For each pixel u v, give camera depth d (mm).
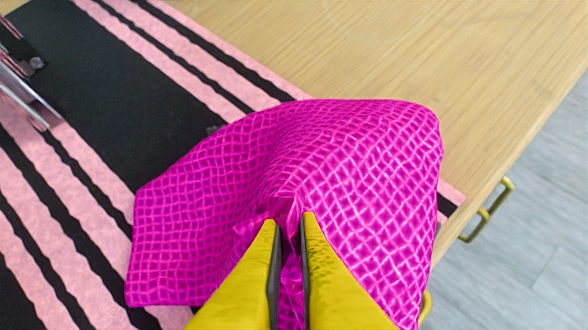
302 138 158
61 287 205
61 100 277
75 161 248
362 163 148
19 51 274
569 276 975
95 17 323
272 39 289
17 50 273
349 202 142
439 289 996
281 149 158
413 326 155
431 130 176
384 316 63
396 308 149
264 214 119
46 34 319
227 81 268
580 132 1176
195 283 190
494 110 234
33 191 239
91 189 235
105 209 226
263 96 257
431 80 252
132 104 267
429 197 159
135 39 302
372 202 147
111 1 331
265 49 284
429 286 1002
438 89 247
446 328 948
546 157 1147
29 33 322
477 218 1078
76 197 233
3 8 351
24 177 246
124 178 236
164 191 210
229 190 199
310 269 83
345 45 277
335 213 138
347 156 146
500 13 275
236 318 64
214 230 198
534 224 1051
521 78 244
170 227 207
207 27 305
